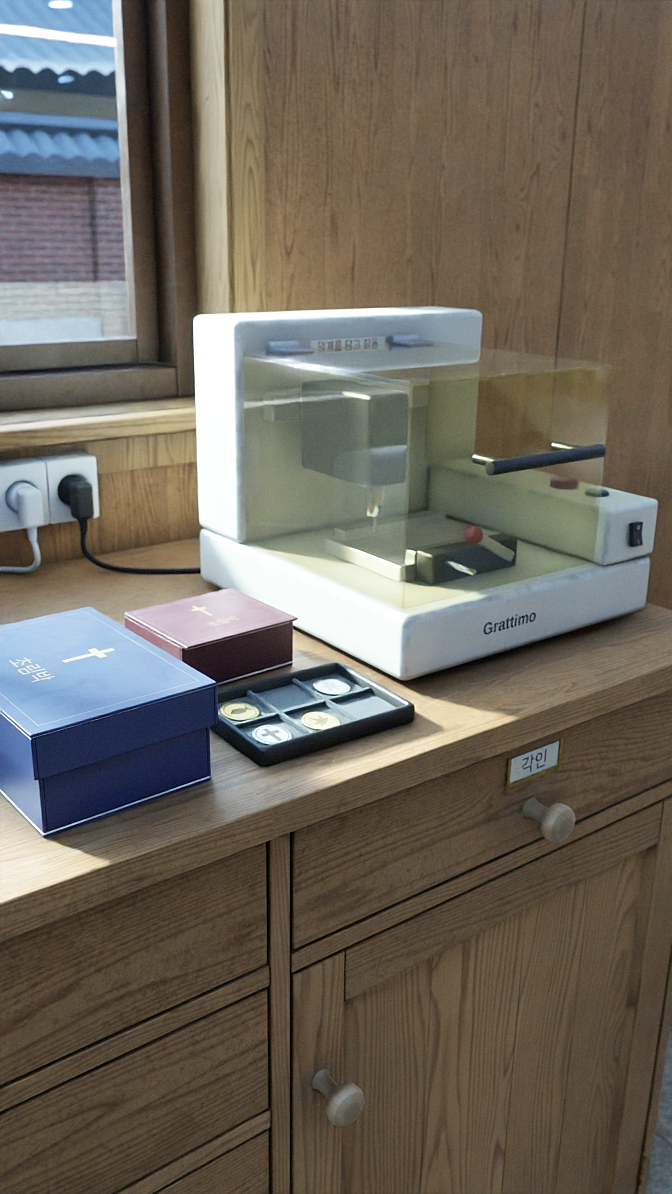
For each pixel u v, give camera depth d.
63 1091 0.717
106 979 0.713
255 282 1.344
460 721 0.873
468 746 0.850
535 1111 1.123
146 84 1.322
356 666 0.981
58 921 0.676
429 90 1.431
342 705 0.884
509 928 0.999
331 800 0.773
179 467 1.359
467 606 0.945
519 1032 1.060
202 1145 0.817
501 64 1.492
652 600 2.080
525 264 1.626
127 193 1.353
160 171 1.346
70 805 0.701
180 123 1.317
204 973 0.766
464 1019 0.996
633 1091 1.227
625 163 1.697
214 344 1.069
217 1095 0.809
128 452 1.303
